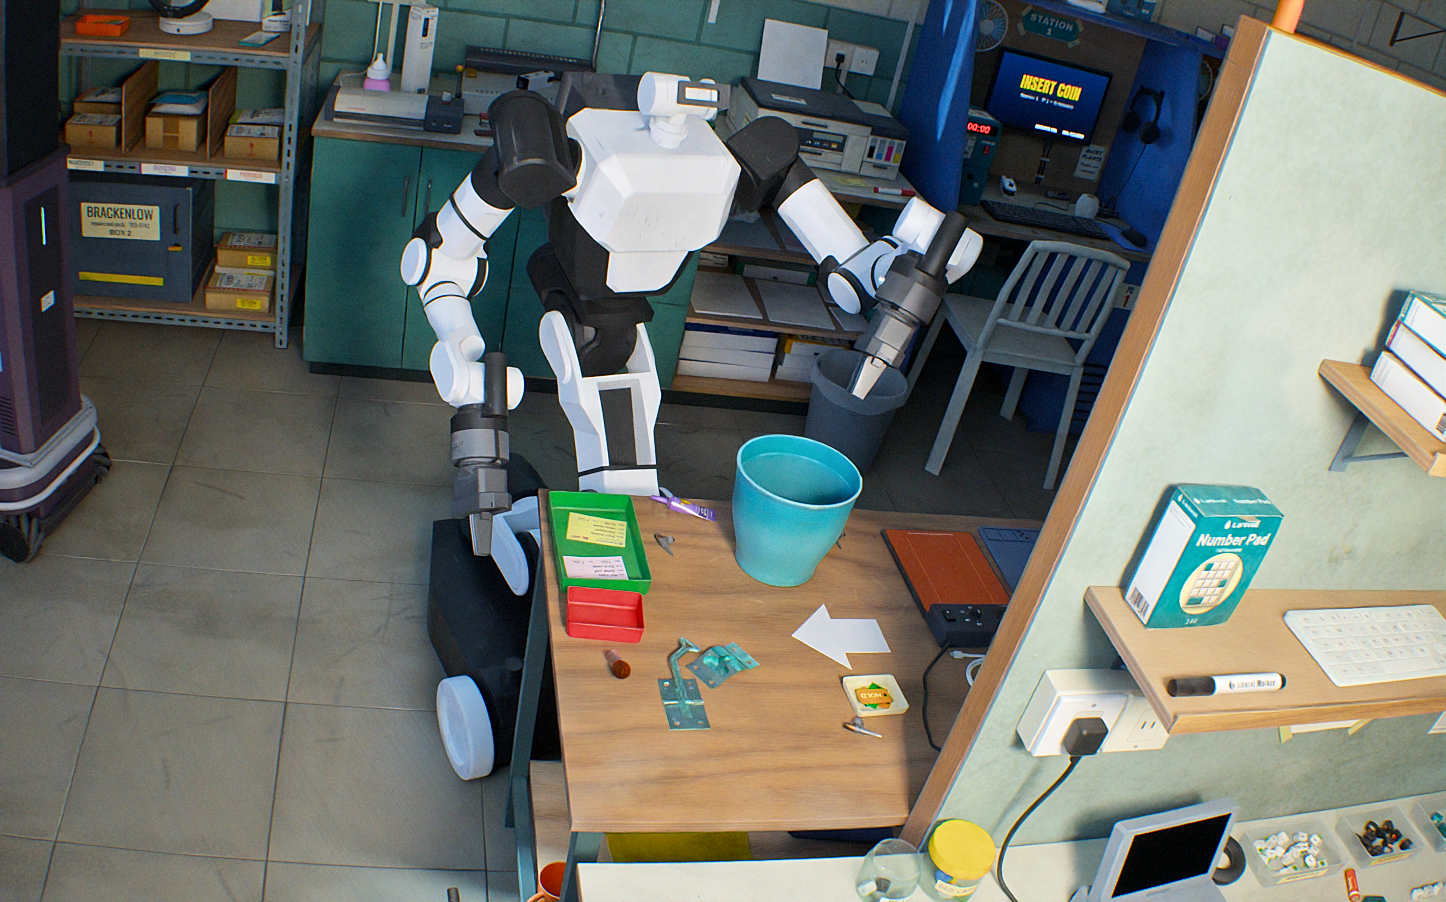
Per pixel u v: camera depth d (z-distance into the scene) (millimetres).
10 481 2164
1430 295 966
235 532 2570
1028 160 3897
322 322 3094
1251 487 1051
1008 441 3834
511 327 3226
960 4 3297
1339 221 898
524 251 3107
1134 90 3789
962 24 3278
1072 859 1296
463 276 1829
